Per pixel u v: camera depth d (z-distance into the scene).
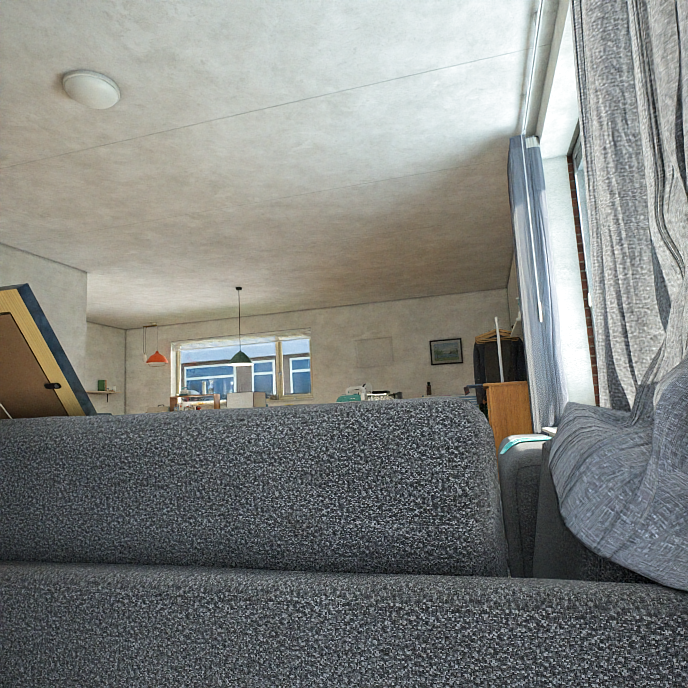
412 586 0.503
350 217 4.764
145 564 0.647
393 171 3.891
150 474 0.659
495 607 0.468
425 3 2.294
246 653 0.523
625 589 0.462
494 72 2.794
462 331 8.049
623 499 0.512
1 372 0.796
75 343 5.781
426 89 2.912
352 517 0.580
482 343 5.016
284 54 2.572
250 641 0.524
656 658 0.425
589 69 1.099
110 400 9.260
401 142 3.475
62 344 5.600
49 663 0.585
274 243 5.374
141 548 0.651
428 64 2.702
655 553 0.488
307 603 0.516
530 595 0.469
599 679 0.435
